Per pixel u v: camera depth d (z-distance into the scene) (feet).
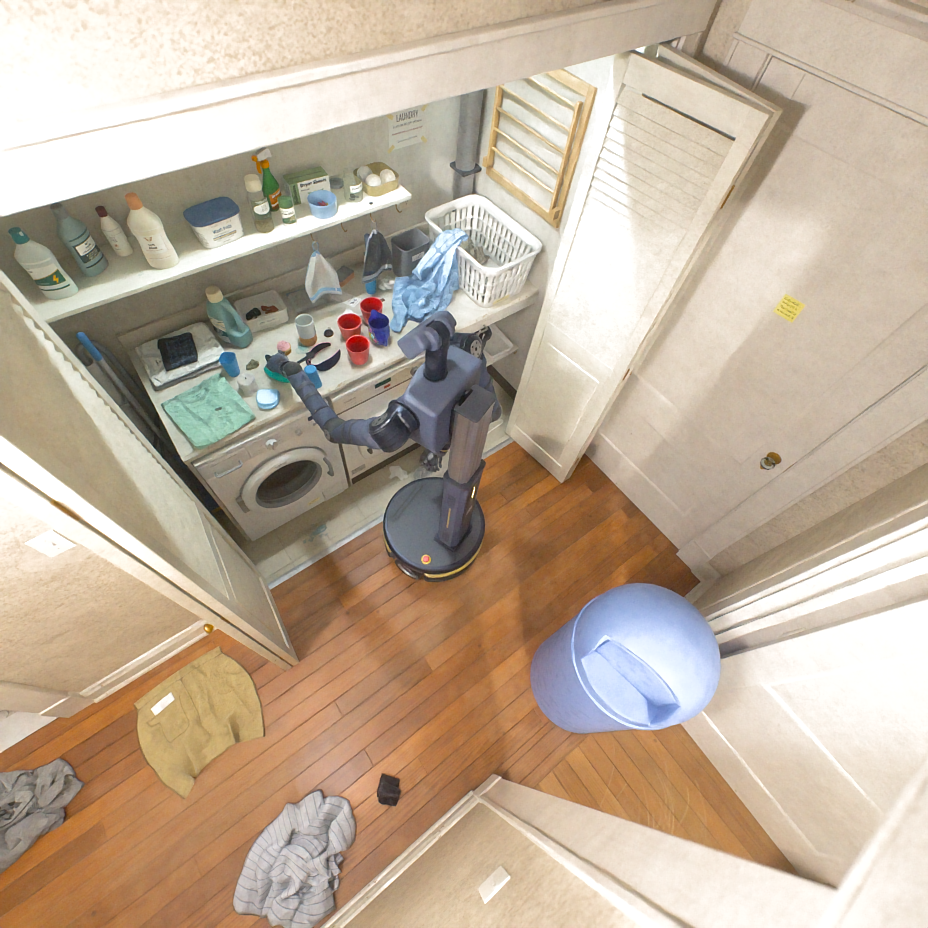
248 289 7.432
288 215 6.146
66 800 6.517
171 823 6.535
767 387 6.174
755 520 7.208
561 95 6.184
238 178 6.253
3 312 2.833
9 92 2.316
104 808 6.573
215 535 5.836
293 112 3.058
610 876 2.276
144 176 2.830
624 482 9.454
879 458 5.451
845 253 4.839
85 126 2.478
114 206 5.663
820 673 4.735
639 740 7.412
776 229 5.239
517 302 8.157
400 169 7.577
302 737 7.150
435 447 5.341
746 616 5.411
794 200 4.978
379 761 7.057
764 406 6.332
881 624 3.957
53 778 6.636
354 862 6.445
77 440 2.948
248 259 7.146
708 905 1.652
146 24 2.427
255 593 6.707
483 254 8.483
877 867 1.309
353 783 6.899
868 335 5.011
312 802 6.631
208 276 6.968
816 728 5.161
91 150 2.602
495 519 9.201
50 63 2.327
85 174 2.660
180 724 7.088
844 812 5.333
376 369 7.174
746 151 4.298
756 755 6.291
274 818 6.634
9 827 6.290
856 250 4.755
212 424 6.376
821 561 4.409
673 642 4.803
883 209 4.447
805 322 5.444
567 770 7.146
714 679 4.878
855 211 4.618
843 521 5.487
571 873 2.754
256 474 7.081
